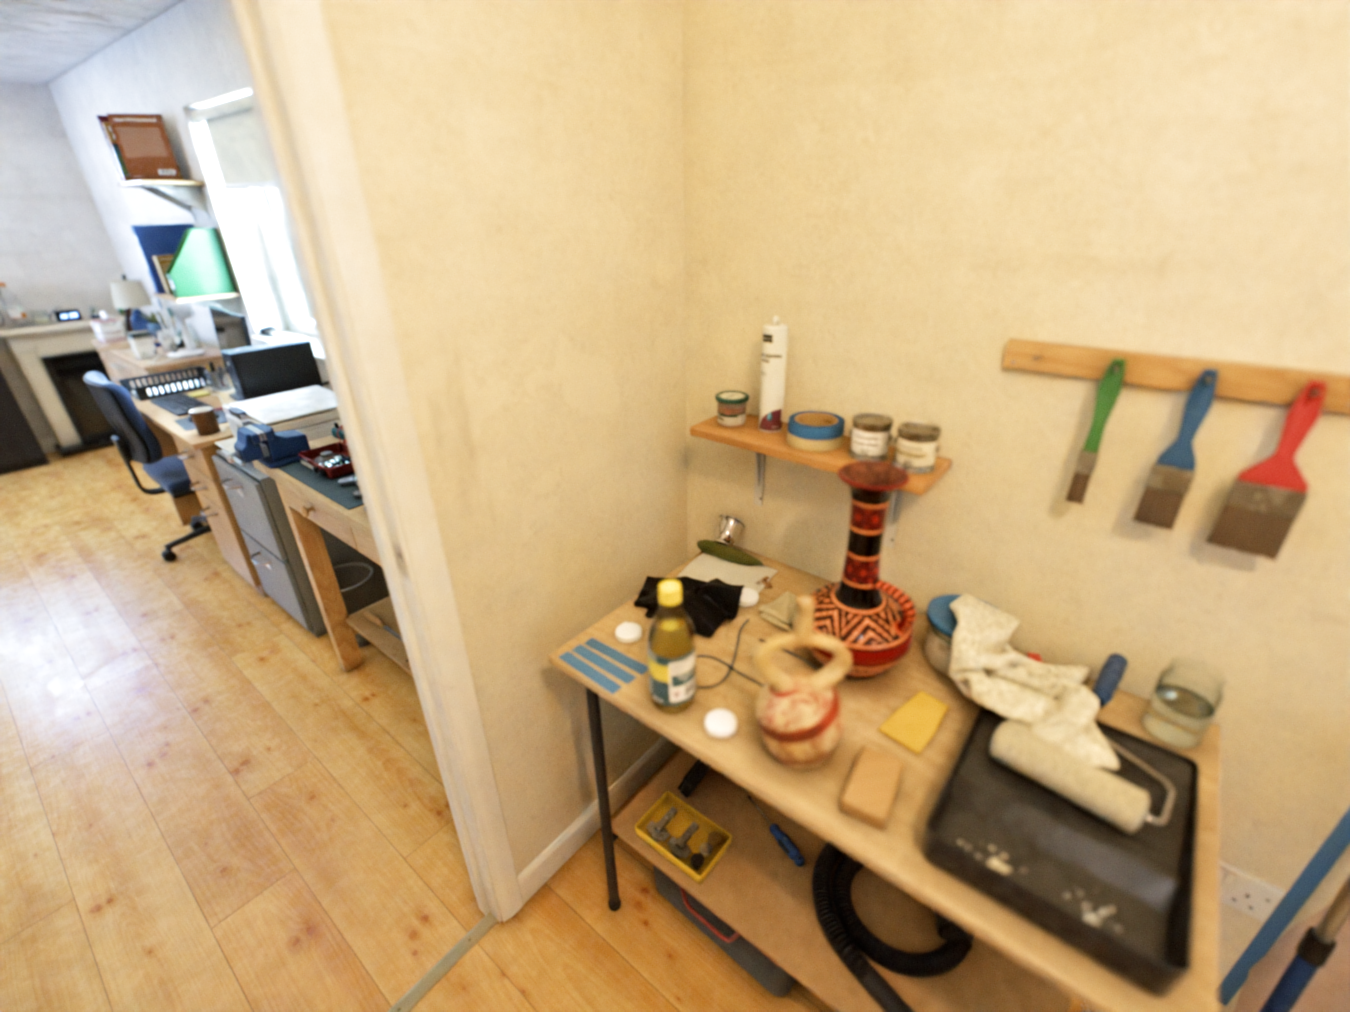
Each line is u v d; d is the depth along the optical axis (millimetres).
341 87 744
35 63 3286
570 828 1573
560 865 1574
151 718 2053
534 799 1431
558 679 1380
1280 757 959
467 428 1014
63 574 2867
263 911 1487
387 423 894
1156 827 785
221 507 2485
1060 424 983
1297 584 869
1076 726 879
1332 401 770
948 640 1056
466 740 1193
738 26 1074
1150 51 769
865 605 1029
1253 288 788
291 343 2507
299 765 1873
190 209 3063
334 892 1526
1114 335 897
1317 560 846
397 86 792
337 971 1368
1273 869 1025
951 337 1039
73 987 1346
